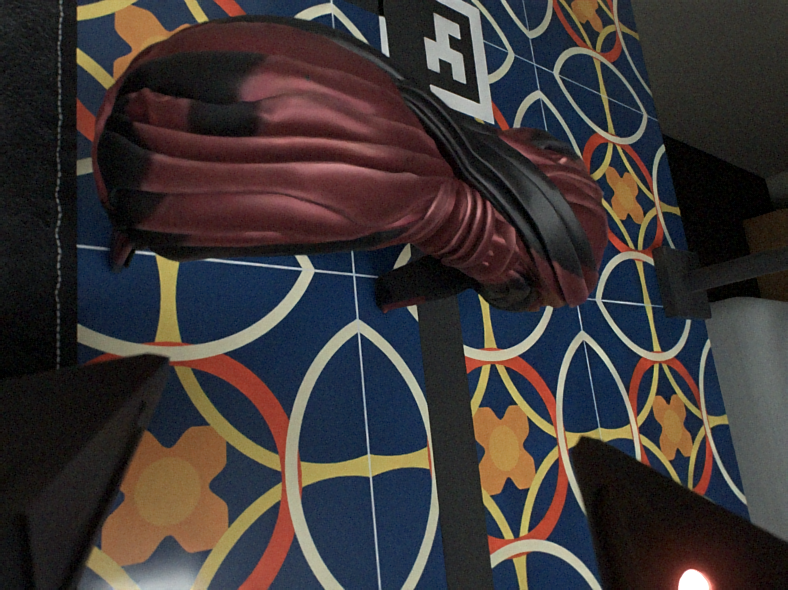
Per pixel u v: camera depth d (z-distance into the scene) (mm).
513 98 438
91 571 206
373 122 143
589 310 426
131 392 88
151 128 134
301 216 143
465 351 342
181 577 223
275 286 279
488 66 429
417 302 291
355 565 266
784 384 1153
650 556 86
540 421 365
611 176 495
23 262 214
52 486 63
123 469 91
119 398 85
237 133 134
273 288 278
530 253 186
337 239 153
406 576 280
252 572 239
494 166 174
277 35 142
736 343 1193
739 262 465
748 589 72
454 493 310
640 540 89
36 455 67
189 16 288
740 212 2725
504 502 330
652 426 436
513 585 318
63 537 70
